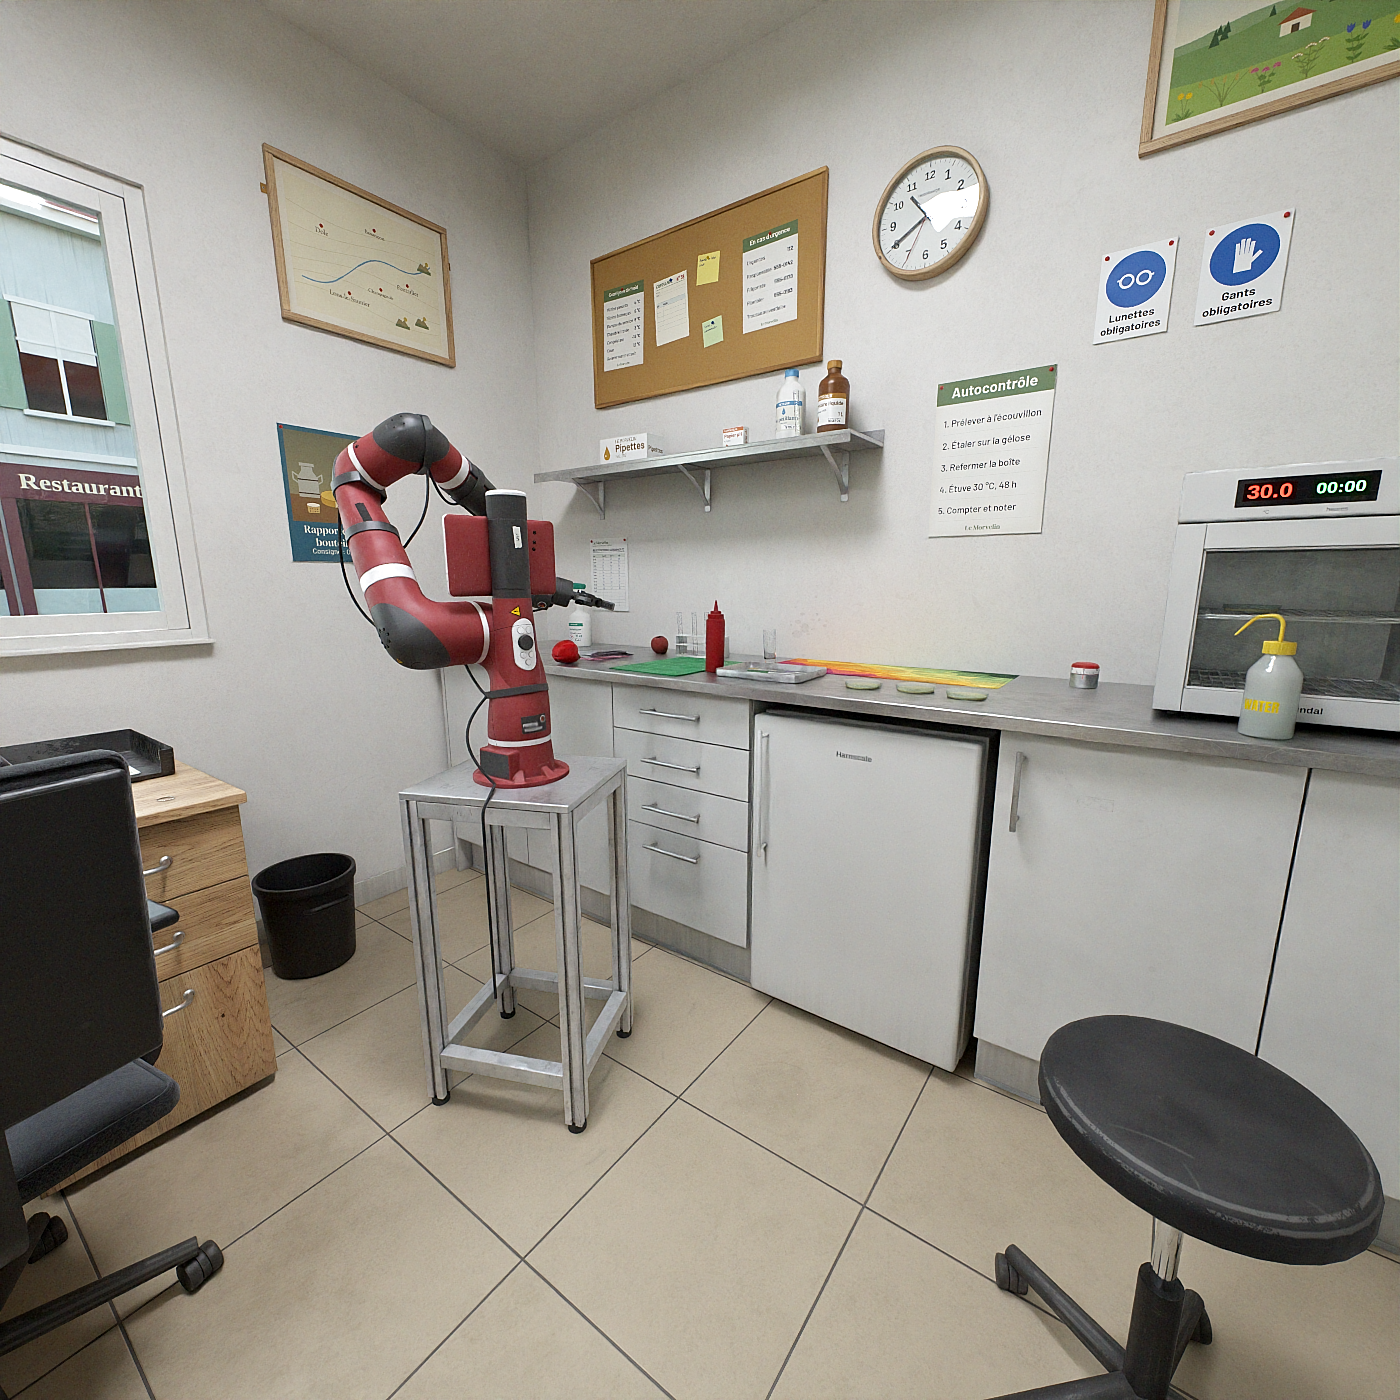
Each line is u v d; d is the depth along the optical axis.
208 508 1.893
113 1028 0.824
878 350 1.921
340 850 2.318
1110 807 1.246
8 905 0.713
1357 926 1.064
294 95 1.950
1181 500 1.200
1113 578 1.669
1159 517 1.594
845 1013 1.662
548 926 2.244
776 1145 1.375
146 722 1.833
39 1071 0.763
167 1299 1.084
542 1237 1.184
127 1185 1.288
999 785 1.360
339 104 2.049
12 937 0.720
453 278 2.419
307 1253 1.157
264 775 2.092
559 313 2.630
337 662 2.237
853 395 1.986
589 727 2.070
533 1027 1.739
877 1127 1.419
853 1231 1.193
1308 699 1.138
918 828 1.469
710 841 1.849
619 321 2.442
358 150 2.108
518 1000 1.851
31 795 0.715
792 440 1.859
